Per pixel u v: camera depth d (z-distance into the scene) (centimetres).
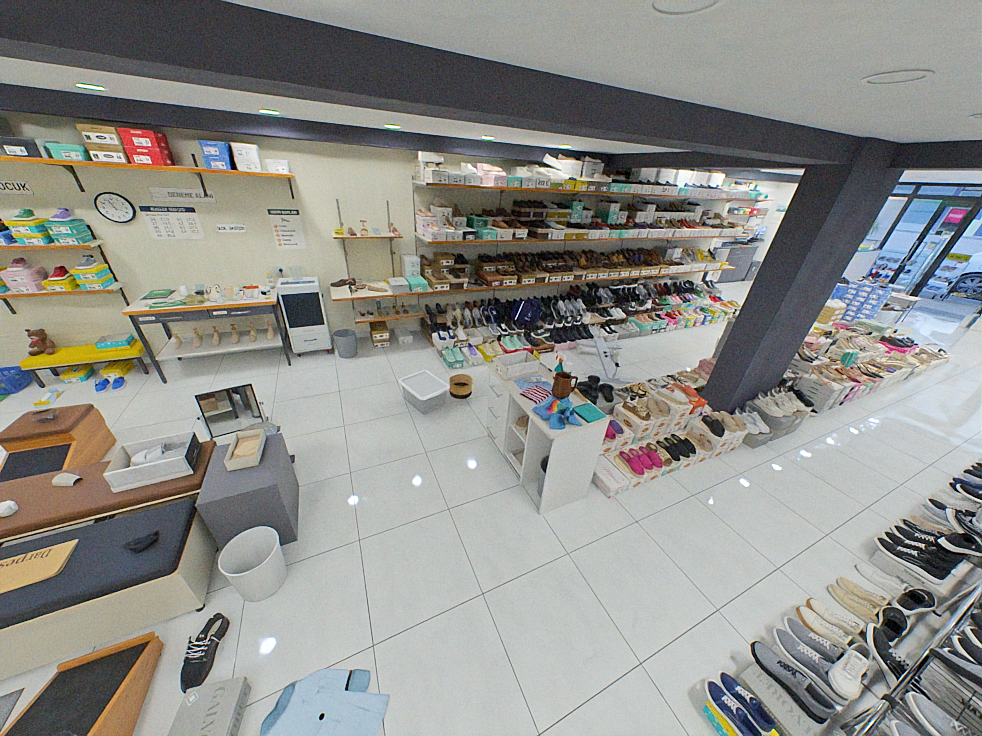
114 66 93.6
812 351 418.9
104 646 162.4
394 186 399.4
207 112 287.9
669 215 559.1
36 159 259.3
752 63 105.2
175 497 191.6
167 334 371.6
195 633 168.3
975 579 203.8
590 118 140.7
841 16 75.2
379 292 397.9
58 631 148.1
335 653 164.3
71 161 266.6
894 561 211.2
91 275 310.0
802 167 284.5
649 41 93.5
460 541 217.3
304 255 394.4
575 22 85.1
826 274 281.5
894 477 291.4
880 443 330.8
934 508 242.0
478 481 260.5
